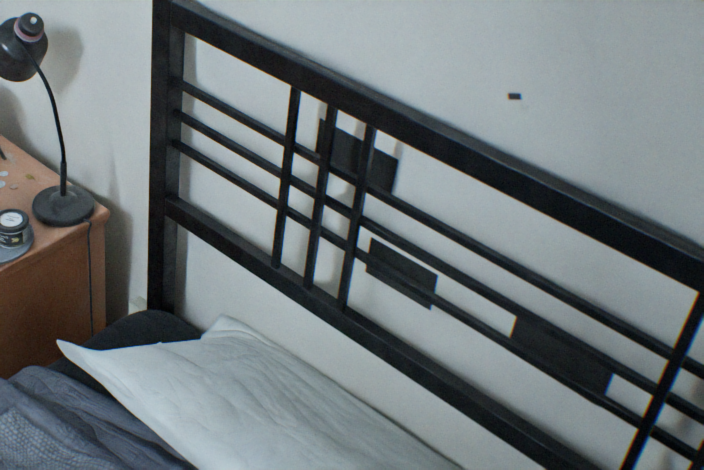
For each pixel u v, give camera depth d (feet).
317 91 5.260
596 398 4.767
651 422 4.548
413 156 5.259
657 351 4.423
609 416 4.990
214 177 6.572
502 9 4.536
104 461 5.828
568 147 4.565
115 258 7.910
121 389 5.673
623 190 4.448
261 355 6.238
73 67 7.282
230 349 6.202
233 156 6.344
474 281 5.061
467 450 5.832
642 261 4.256
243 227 6.555
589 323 4.859
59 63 7.397
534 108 4.615
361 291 5.963
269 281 6.197
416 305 5.673
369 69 5.246
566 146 4.571
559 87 4.480
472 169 4.721
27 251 6.885
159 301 7.232
